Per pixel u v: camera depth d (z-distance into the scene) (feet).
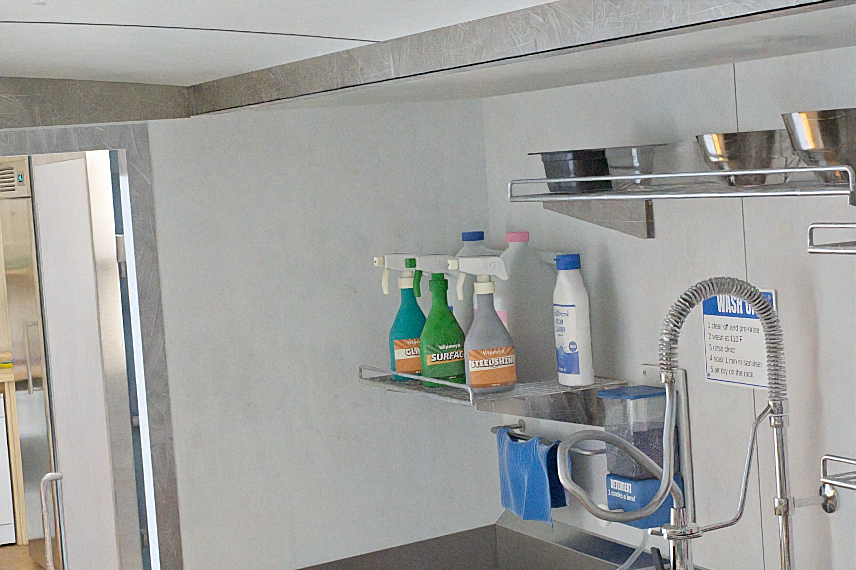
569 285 9.929
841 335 8.338
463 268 9.875
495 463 11.619
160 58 9.097
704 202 9.275
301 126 11.031
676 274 9.583
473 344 9.886
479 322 9.906
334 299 11.150
